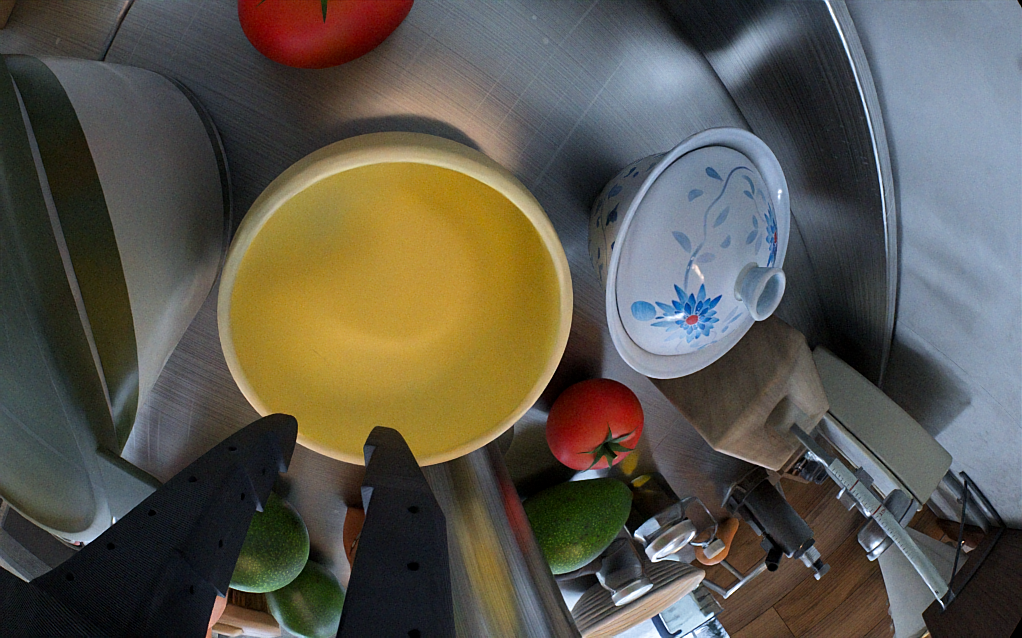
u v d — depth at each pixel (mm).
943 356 175
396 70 119
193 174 83
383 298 156
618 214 117
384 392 163
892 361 299
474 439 139
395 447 63
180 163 75
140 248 56
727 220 100
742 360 167
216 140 102
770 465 220
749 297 100
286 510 173
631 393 200
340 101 118
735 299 111
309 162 81
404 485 54
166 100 70
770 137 166
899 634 207
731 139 101
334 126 122
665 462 320
